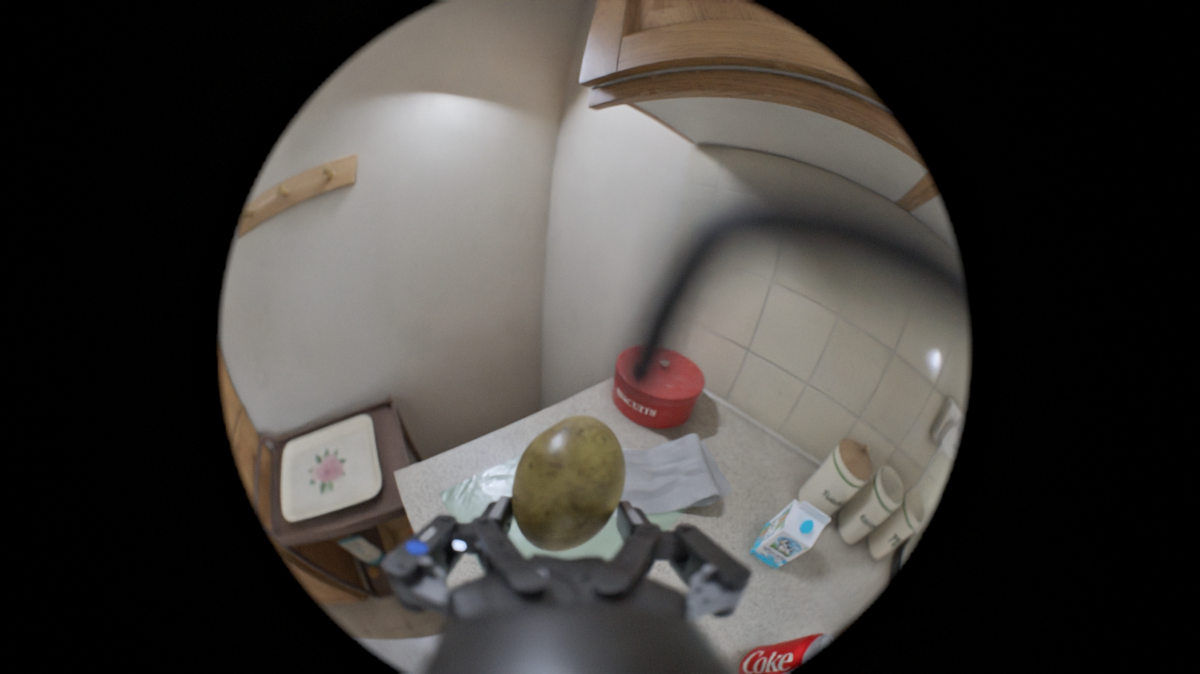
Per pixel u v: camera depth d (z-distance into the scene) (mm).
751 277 433
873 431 266
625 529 126
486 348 925
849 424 315
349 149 284
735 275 458
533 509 123
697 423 487
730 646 111
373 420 568
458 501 287
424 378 783
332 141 222
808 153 219
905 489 159
